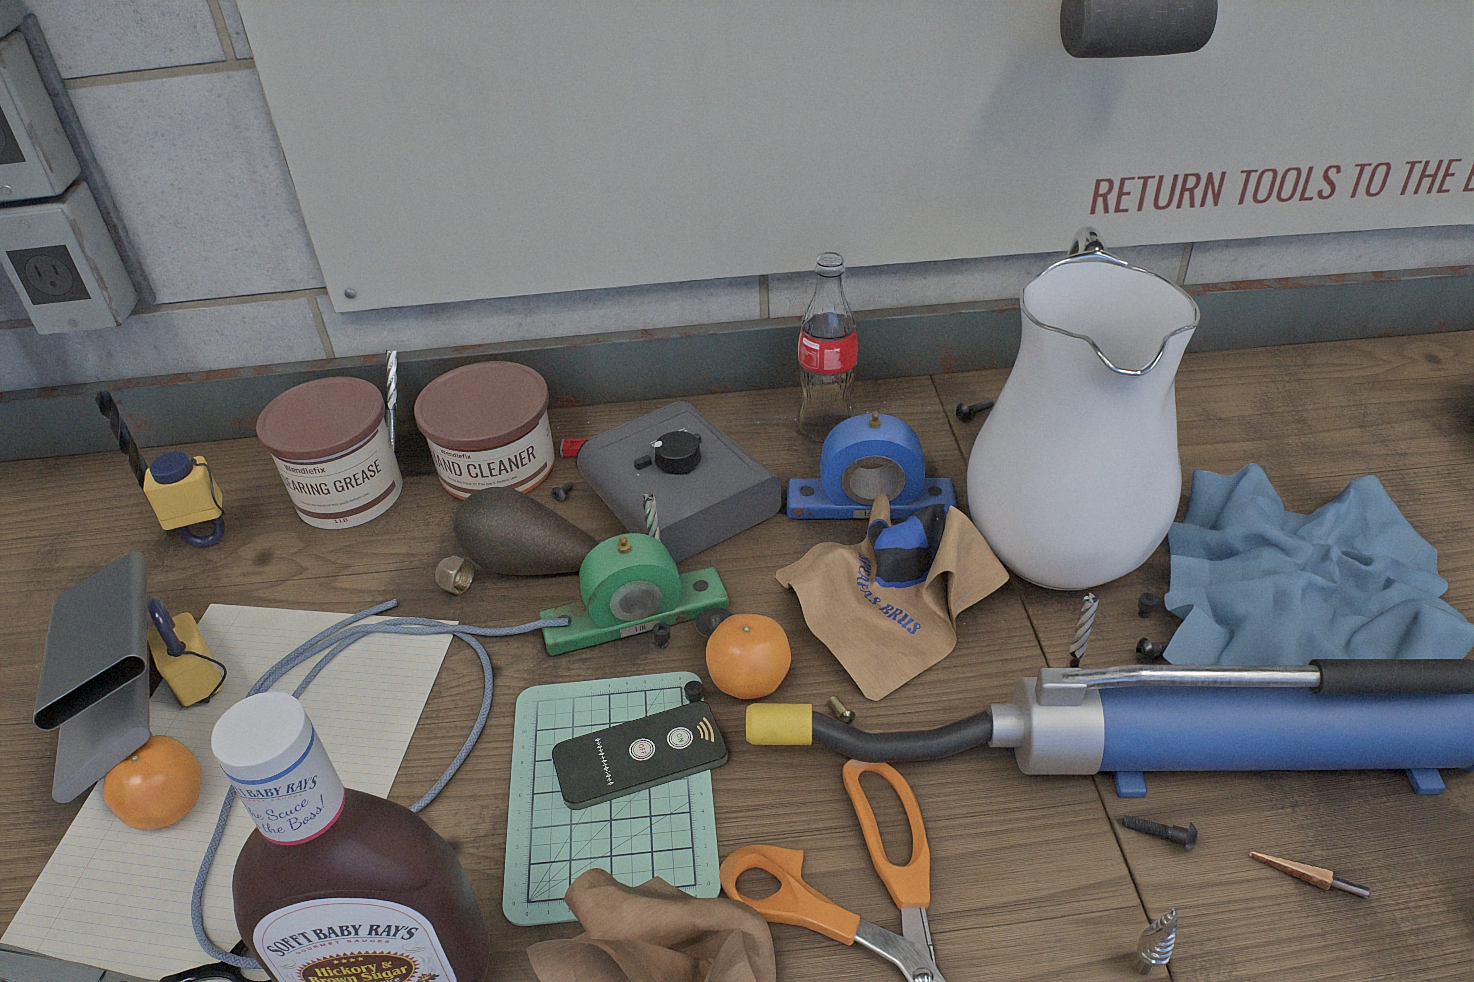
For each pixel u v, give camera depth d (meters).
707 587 0.797
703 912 0.574
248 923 0.494
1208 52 0.841
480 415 0.878
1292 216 0.950
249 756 0.427
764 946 0.578
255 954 0.512
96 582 0.735
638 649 0.775
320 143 0.820
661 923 0.563
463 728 0.726
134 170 0.830
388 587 0.832
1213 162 0.907
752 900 0.617
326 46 0.772
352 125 0.813
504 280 0.917
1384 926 0.590
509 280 0.917
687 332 0.967
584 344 0.960
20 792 0.695
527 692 0.744
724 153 0.861
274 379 0.950
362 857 0.481
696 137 0.849
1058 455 0.710
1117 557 0.740
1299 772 0.671
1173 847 0.636
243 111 0.810
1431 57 0.858
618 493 0.846
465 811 0.676
